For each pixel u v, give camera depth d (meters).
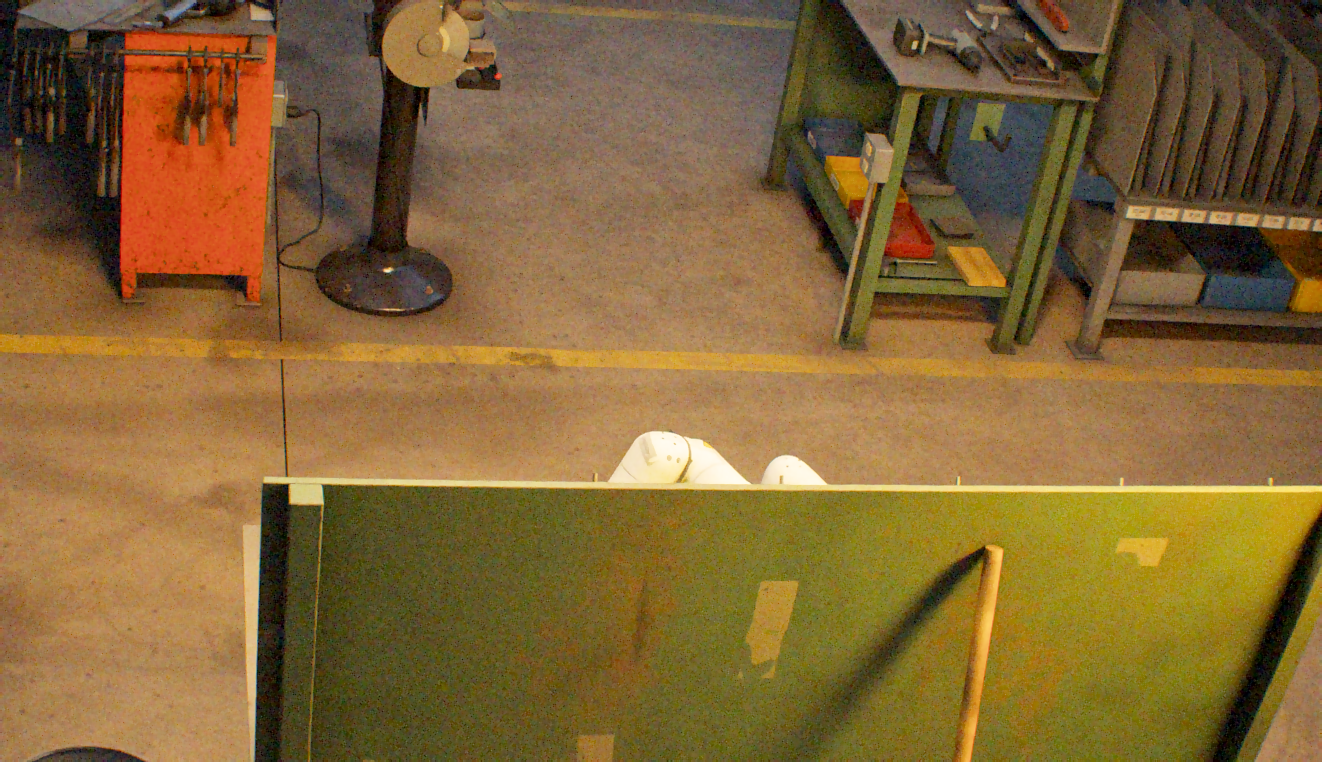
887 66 5.266
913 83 5.191
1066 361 5.817
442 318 5.497
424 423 5.048
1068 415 5.554
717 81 7.195
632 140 6.656
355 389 5.132
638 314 5.674
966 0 5.811
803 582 2.465
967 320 5.938
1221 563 2.591
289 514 2.214
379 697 2.449
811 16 6.164
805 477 2.980
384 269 5.520
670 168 6.515
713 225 6.213
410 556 2.329
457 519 2.310
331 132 6.386
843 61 6.334
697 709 2.559
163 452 4.768
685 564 2.413
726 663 2.521
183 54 4.837
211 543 4.499
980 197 6.694
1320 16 5.978
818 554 2.443
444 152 6.376
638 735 2.567
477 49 4.738
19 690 3.974
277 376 5.129
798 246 6.178
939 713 2.650
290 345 5.264
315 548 2.247
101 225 5.663
